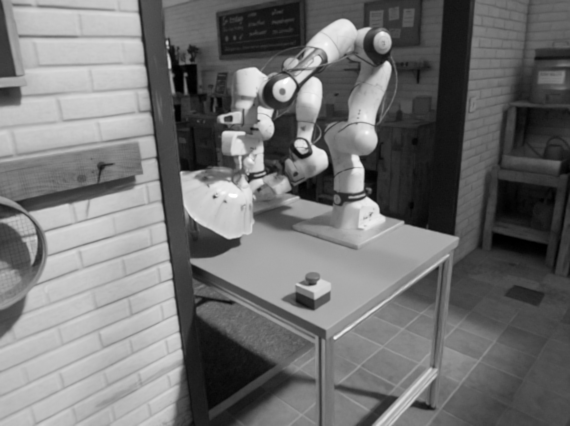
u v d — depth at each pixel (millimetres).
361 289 1199
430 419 1708
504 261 3044
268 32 4996
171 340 1359
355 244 1462
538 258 3069
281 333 2345
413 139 3535
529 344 2135
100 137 1075
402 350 2139
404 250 1440
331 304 1129
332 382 1111
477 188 3051
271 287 1230
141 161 1170
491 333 2241
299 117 1900
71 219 1061
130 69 1094
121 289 1197
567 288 2644
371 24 4041
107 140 1088
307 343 2248
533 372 1940
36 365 1067
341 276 1279
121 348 1234
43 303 1052
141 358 1290
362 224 1611
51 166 973
